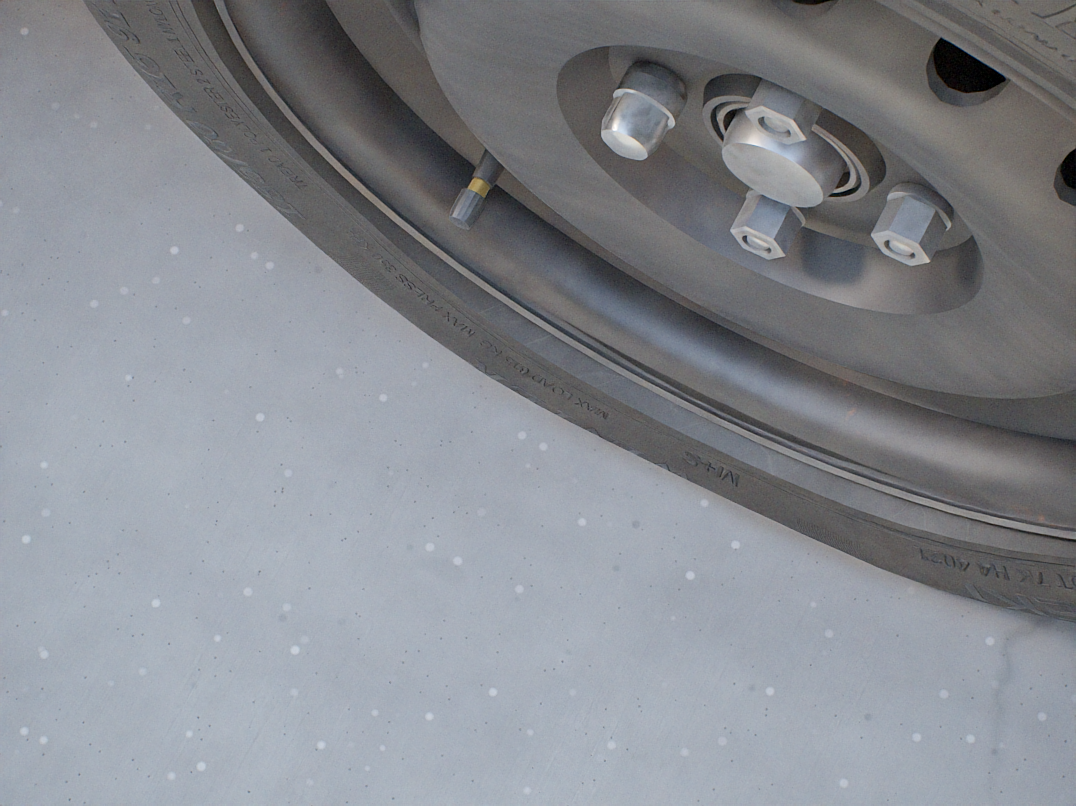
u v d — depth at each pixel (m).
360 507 1.178
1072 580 1.053
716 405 1.110
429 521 1.176
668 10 0.818
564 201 1.006
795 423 1.093
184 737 1.146
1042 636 1.156
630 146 0.923
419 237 1.082
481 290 1.104
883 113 0.810
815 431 1.090
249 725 1.148
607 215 1.004
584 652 1.156
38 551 1.174
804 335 1.012
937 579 1.107
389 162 1.053
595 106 0.959
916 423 1.073
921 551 1.097
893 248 0.917
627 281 1.101
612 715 1.147
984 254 0.885
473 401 1.194
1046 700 1.147
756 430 1.108
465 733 1.145
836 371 1.094
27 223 1.224
